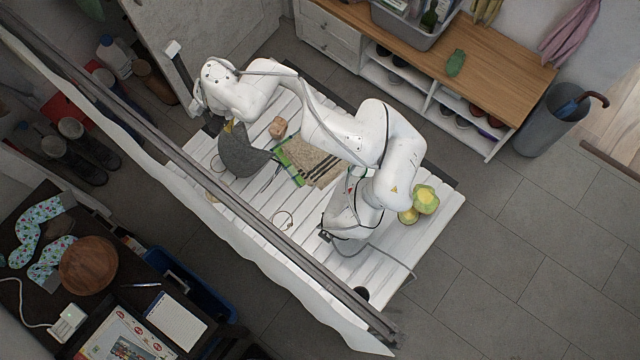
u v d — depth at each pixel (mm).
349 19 2337
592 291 2375
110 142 2676
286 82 1024
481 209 2517
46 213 1708
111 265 1639
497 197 2536
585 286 2383
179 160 644
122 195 2576
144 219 2531
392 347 603
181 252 2472
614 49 1988
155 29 2006
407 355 2295
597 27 1957
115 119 2581
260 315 2366
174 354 1553
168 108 2737
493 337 2314
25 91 1797
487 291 2384
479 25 2313
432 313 2355
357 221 1149
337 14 2352
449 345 2306
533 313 2347
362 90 2752
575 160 2595
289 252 602
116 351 1550
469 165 2596
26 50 759
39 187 1749
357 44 2445
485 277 2405
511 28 2256
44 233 1694
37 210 1705
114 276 1580
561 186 2549
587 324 2326
